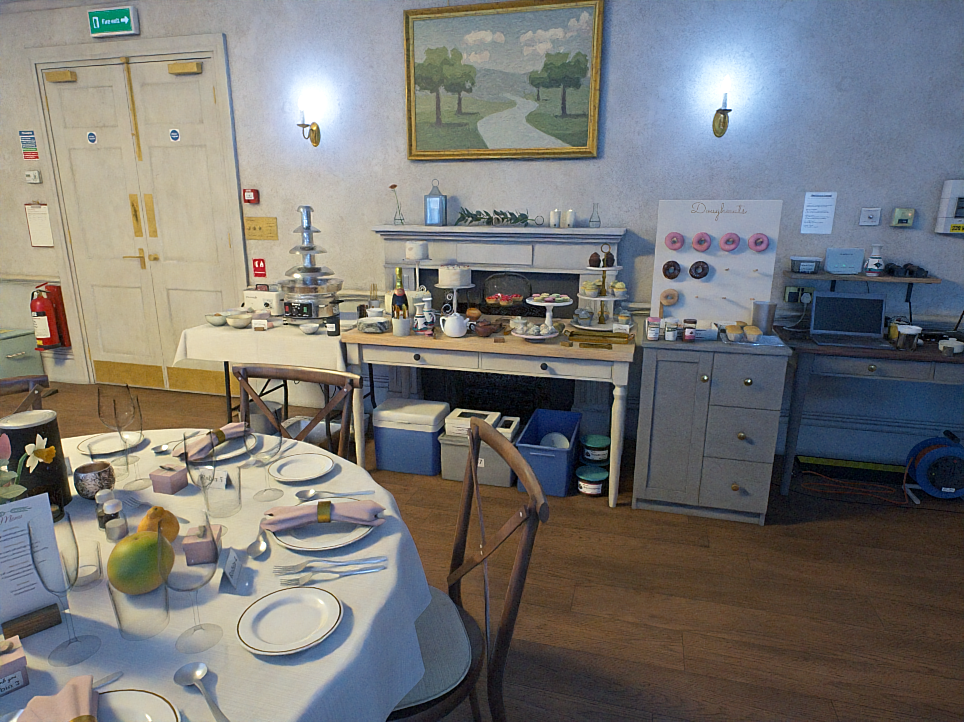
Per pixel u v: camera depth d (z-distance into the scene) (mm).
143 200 4252
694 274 2872
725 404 2605
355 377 1851
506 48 3343
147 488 1383
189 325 4421
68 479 1325
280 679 830
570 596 2219
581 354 2695
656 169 3316
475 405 3999
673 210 2861
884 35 2901
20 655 806
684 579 2323
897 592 2250
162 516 1136
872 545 2561
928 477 2900
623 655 1930
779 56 3035
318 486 1397
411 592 1219
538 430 3493
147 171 4185
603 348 2698
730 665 1889
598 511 2836
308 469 1476
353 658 874
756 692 1785
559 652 1941
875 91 2965
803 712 1715
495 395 4217
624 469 3288
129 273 4444
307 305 3208
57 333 4636
